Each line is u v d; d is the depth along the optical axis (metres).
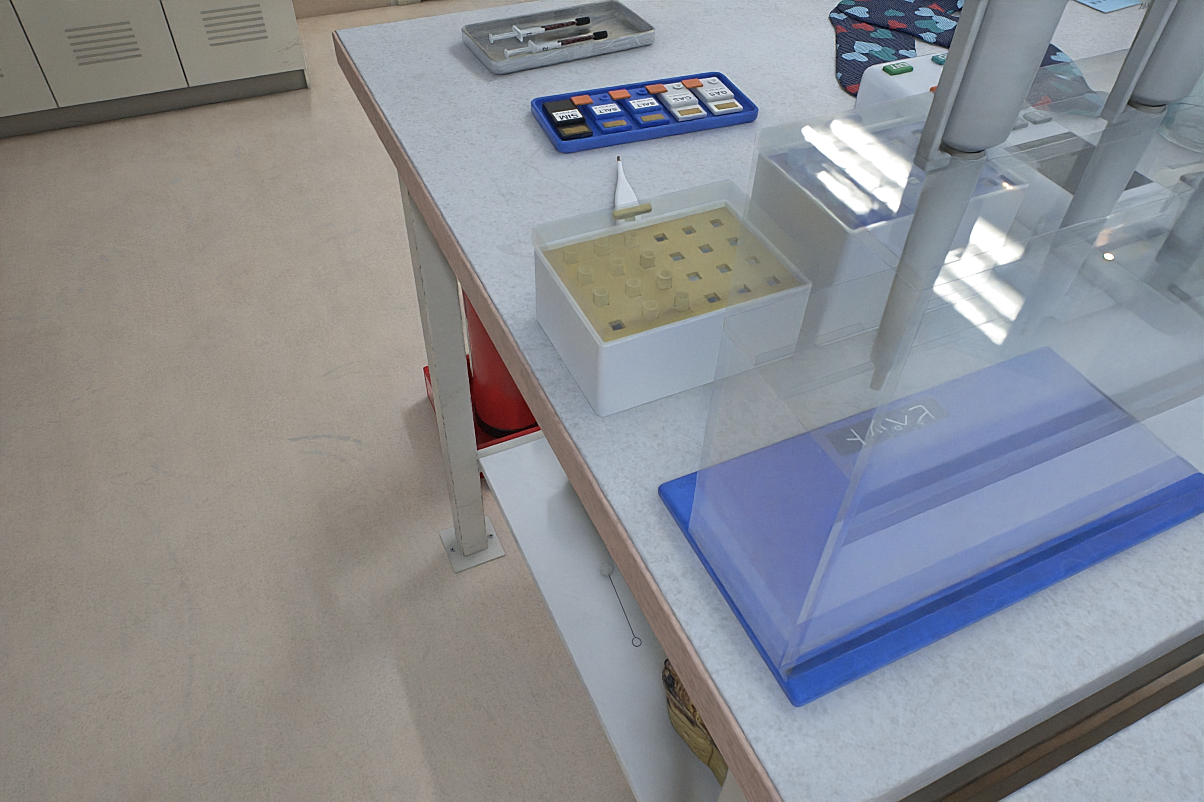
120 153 2.078
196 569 1.270
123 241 1.830
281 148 2.118
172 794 1.047
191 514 1.339
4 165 2.024
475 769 1.080
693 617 0.369
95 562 1.273
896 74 0.604
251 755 1.083
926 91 0.587
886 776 0.324
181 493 1.367
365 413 1.502
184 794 1.047
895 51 0.775
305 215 1.920
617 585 1.024
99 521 1.324
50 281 1.728
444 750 1.095
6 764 1.065
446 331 0.982
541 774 1.078
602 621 0.989
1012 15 0.210
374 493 1.379
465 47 0.760
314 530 1.325
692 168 0.628
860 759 0.328
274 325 1.657
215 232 1.863
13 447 1.422
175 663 1.166
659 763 0.878
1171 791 0.323
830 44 0.790
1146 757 0.332
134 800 1.041
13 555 1.277
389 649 1.190
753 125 0.677
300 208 1.938
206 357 1.588
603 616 0.994
